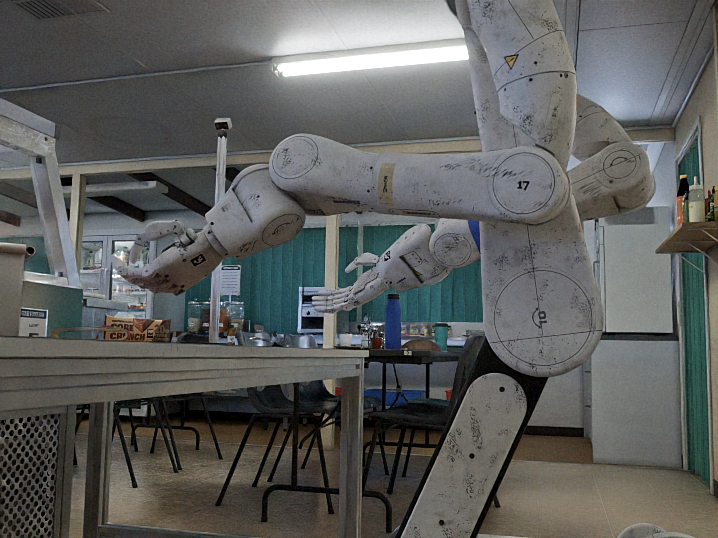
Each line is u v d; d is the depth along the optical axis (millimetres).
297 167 914
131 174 6191
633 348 4848
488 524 3009
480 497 948
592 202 1127
